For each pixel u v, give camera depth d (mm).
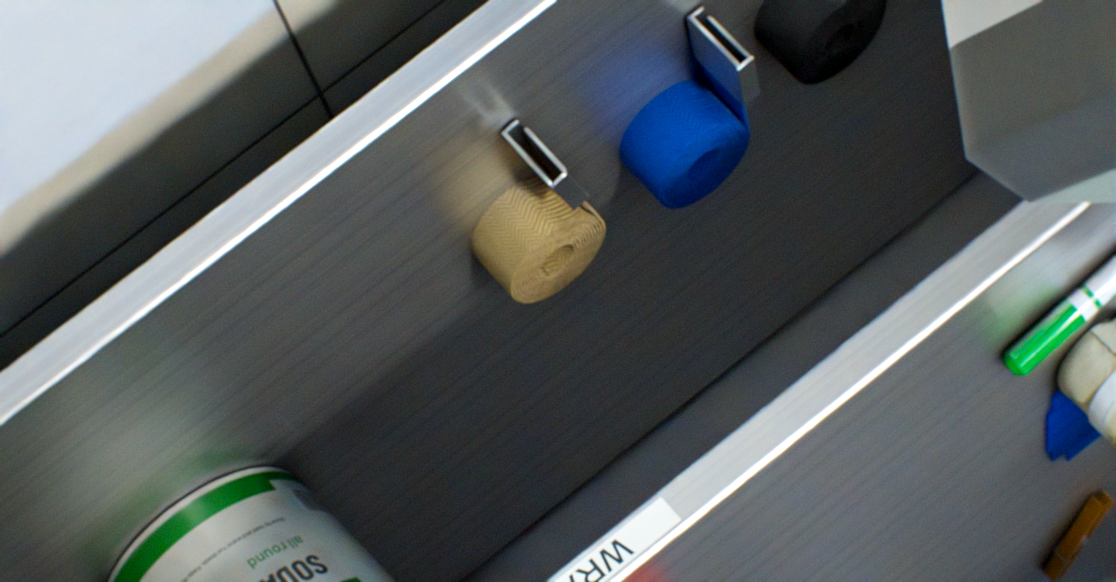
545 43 1640
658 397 2056
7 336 1773
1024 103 106
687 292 1970
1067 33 104
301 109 1801
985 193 2144
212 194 1804
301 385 1734
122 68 1661
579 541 2084
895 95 1960
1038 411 1678
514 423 1944
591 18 1652
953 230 2136
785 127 1892
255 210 1590
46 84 1628
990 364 1579
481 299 1798
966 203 2143
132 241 1786
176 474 1715
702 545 1502
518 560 2086
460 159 1669
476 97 1634
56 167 1687
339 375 1754
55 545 1685
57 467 1629
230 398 1694
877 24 1785
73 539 1693
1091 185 108
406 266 1714
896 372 1503
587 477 2075
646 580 1487
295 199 1592
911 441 1585
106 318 1577
